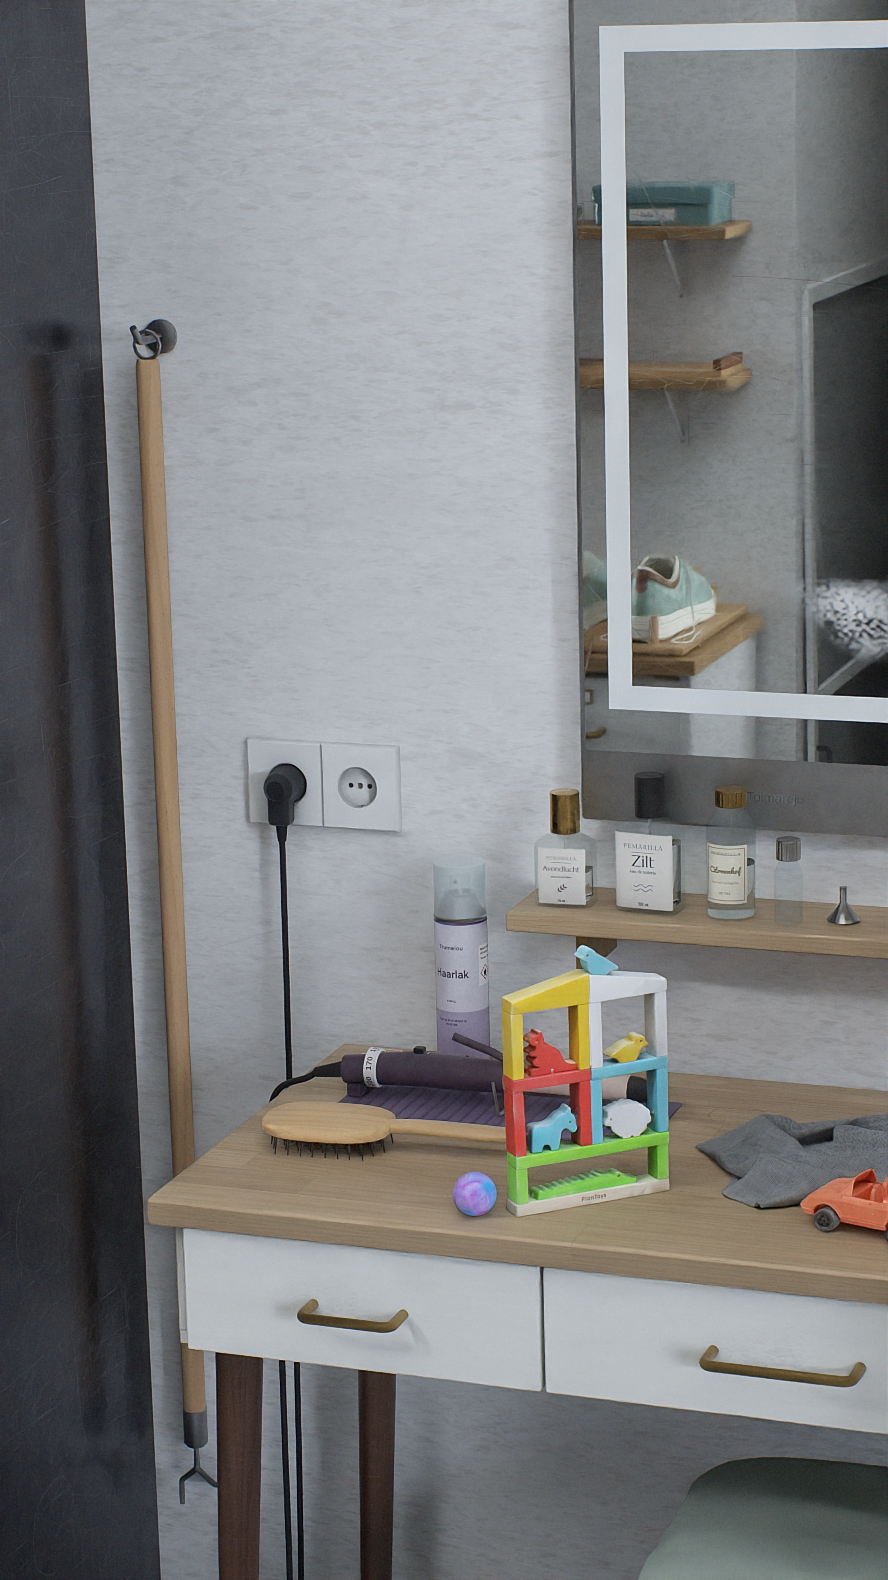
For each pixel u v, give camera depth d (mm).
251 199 3165
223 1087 3386
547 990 2806
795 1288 2716
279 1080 3363
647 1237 2784
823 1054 3161
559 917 3102
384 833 3264
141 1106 3423
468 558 3171
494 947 3251
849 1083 3159
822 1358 2735
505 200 3081
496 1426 3367
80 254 3182
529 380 3112
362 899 3287
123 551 3291
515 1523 3384
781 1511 2920
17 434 3084
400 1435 3406
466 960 3172
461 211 3098
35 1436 3234
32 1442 3229
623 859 3095
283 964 3297
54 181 3124
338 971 3314
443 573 3183
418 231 3116
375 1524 3347
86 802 3259
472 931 3168
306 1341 2894
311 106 3124
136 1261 3424
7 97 3031
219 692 3290
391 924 3283
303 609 3240
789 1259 2729
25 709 3130
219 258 3189
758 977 3166
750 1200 2856
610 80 2983
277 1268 2888
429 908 3265
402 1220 2836
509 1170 2840
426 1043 3298
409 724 3229
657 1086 2866
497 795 3215
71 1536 3320
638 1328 2785
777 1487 2966
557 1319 2808
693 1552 2856
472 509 3159
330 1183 2927
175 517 3264
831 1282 2704
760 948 3041
